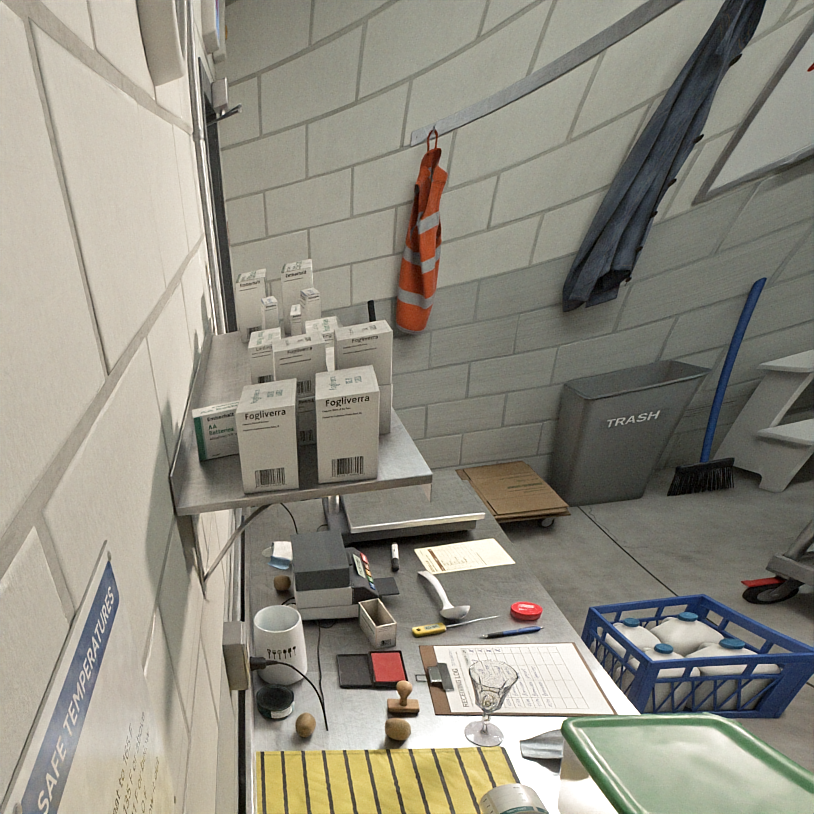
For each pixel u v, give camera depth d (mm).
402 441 722
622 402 3033
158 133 840
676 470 3235
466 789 1114
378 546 1834
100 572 383
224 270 2746
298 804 1161
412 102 2769
